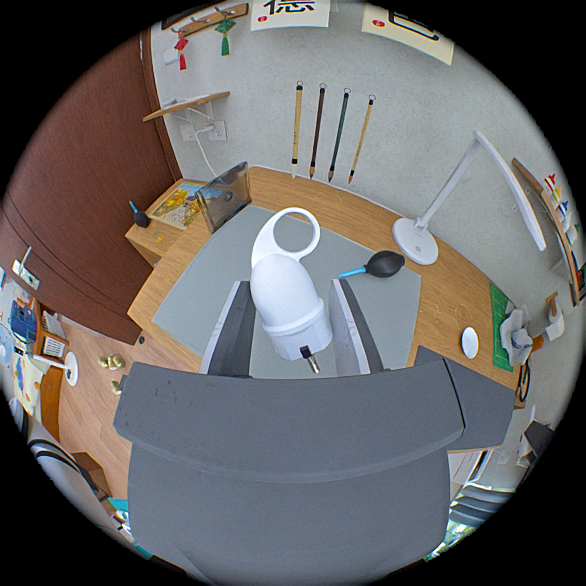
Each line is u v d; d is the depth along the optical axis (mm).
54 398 525
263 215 453
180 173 739
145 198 688
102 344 968
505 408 222
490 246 358
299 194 494
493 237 328
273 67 228
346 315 73
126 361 949
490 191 238
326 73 217
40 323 531
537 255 191
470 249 429
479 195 277
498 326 345
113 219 566
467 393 276
